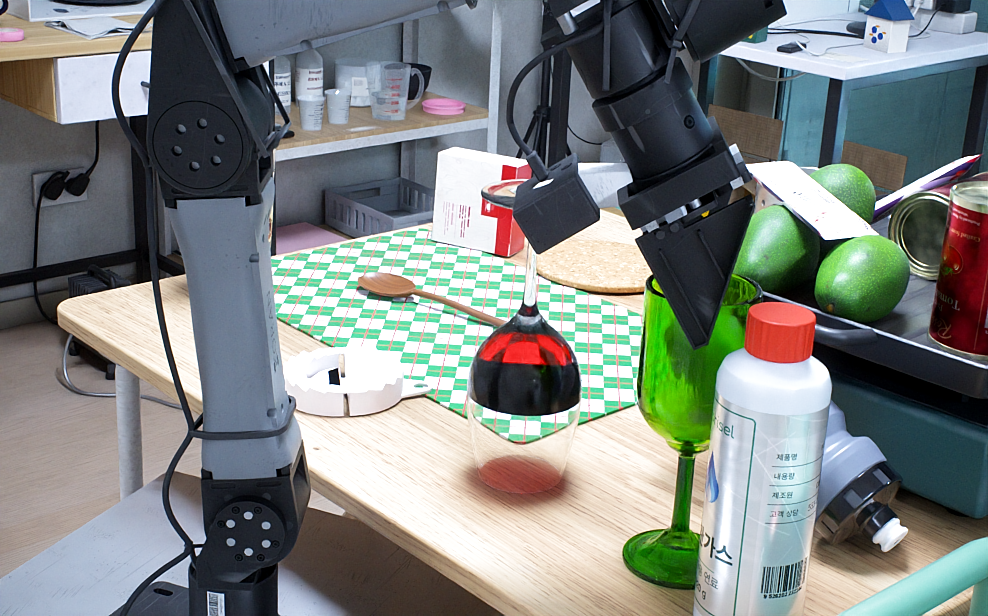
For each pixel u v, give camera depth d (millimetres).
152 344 1319
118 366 1409
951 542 1042
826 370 866
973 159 1222
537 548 1005
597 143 3836
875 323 1104
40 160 3203
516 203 904
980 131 3058
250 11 856
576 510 1059
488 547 1003
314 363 1248
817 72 2685
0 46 2449
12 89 2669
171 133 868
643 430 1193
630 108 868
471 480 1096
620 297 1494
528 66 866
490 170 1576
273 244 2955
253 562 970
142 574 1125
